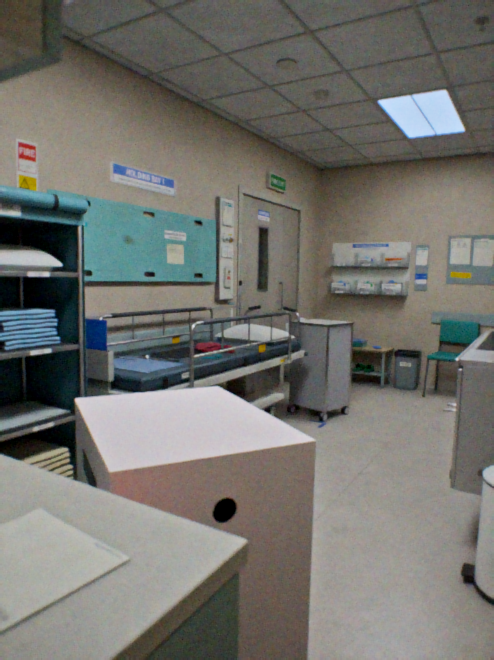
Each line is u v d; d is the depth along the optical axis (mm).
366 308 6083
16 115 2612
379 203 5892
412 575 2048
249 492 1055
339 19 2608
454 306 5545
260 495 1068
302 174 5771
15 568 579
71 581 559
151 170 3558
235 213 4572
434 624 1745
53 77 2790
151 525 700
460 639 1667
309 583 1155
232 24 2684
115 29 2740
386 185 5830
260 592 1095
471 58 3016
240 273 4435
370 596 1907
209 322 2838
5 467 898
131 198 3405
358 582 1998
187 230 3917
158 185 3629
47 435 2649
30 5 344
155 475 956
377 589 1952
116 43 2918
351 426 4178
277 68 3254
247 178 4714
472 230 5381
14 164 2625
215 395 1535
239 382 3861
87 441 1211
